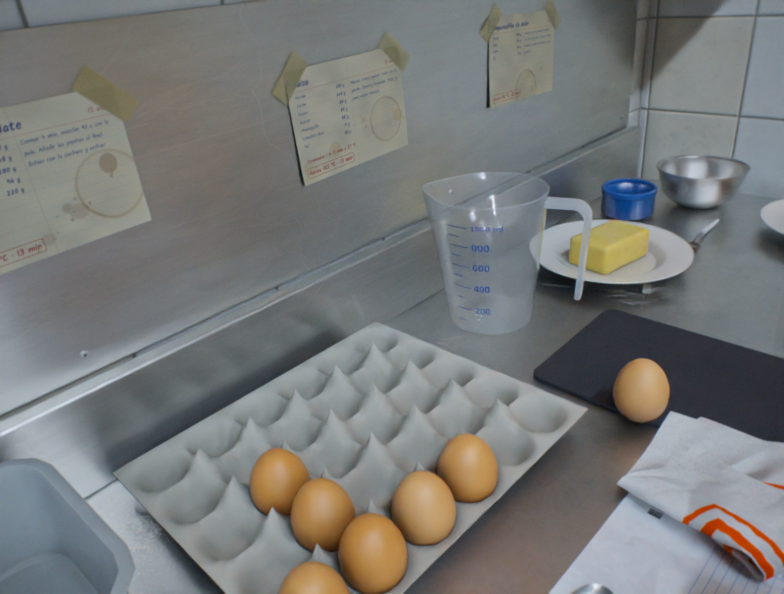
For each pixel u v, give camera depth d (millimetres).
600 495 452
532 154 865
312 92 565
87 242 456
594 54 913
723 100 986
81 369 481
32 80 402
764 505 407
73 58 416
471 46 709
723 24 943
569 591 383
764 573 369
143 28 443
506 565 405
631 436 504
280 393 565
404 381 560
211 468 476
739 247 804
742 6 916
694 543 407
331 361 615
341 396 559
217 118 506
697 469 458
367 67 604
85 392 468
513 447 493
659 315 669
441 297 748
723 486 436
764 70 929
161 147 478
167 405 524
